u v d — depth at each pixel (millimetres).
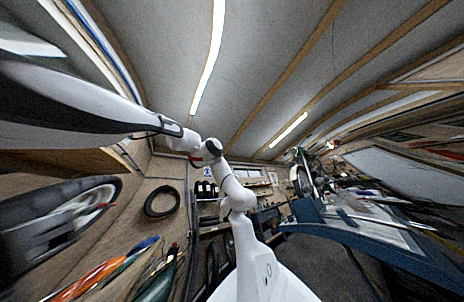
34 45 734
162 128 256
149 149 1822
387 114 3290
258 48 1158
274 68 1402
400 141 4023
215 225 1526
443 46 1958
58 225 162
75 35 775
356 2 1202
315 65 1486
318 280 1218
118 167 868
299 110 2327
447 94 3004
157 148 2167
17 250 147
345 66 1653
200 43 1025
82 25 811
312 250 1569
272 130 2805
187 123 1975
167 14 915
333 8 1111
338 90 2020
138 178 1523
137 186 1548
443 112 3850
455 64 1765
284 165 4943
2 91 139
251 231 410
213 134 2442
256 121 2397
